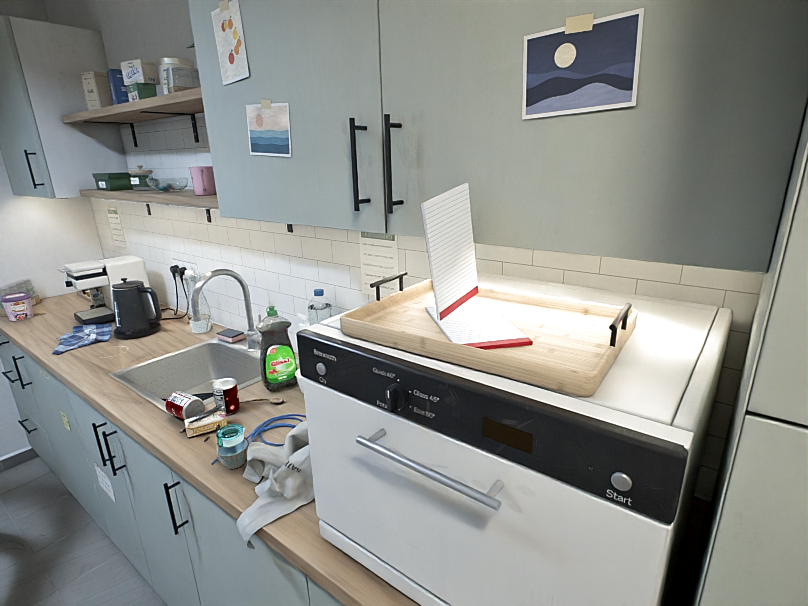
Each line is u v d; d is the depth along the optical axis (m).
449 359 0.601
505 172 0.688
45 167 1.974
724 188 0.530
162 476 1.283
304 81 0.892
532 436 0.508
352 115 0.841
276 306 1.753
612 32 0.556
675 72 0.529
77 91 2.013
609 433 0.453
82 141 2.060
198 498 1.153
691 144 0.538
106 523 1.892
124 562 1.936
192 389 1.817
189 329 2.013
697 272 0.864
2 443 2.515
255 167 1.058
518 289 0.925
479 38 0.659
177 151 1.899
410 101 0.757
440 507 0.637
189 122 1.788
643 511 0.452
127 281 1.945
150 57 1.852
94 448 1.681
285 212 1.034
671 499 0.431
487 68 0.663
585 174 0.619
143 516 1.514
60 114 1.980
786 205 0.426
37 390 2.046
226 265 1.898
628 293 0.950
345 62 0.818
